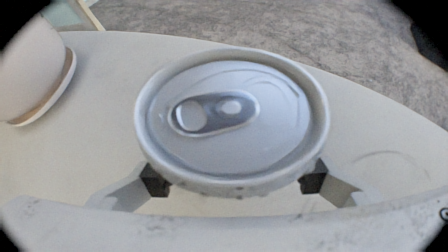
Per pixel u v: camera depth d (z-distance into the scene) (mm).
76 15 959
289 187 165
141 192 91
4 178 183
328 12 1171
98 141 186
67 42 239
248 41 1089
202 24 1156
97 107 197
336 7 1197
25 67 120
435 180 152
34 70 133
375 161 165
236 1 1231
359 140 172
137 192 89
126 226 51
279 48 1064
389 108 178
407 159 162
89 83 207
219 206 165
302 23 1127
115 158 181
